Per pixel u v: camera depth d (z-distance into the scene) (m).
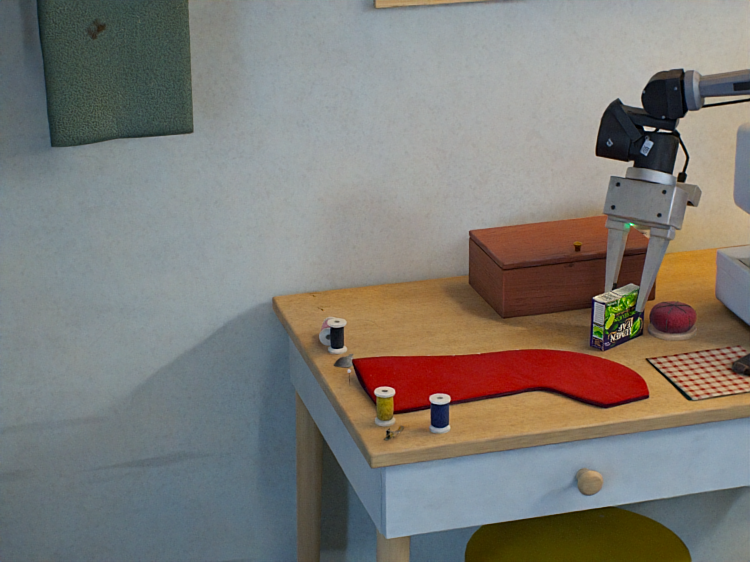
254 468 2.903
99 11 2.483
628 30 2.820
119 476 2.845
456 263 2.876
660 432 2.419
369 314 2.723
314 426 2.815
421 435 2.347
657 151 2.586
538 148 2.847
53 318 2.729
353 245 2.819
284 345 2.845
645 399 2.440
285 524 2.952
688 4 2.832
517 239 2.761
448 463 2.348
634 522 2.735
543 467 2.388
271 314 2.821
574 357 2.554
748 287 2.628
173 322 2.783
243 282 2.791
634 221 2.607
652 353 2.580
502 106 2.807
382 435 2.348
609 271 2.618
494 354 2.565
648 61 2.847
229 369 2.834
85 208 2.685
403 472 2.335
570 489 2.411
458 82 2.774
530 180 2.862
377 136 2.769
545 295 2.707
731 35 2.870
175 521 2.897
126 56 2.517
